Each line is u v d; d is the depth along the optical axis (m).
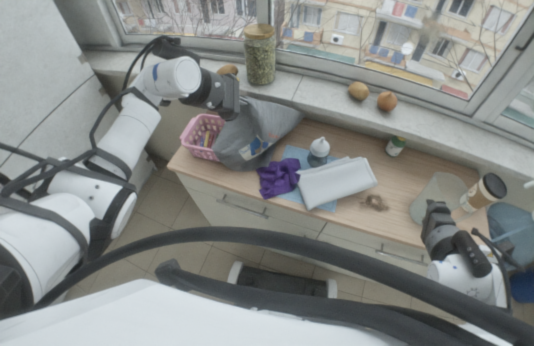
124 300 0.055
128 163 0.322
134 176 1.448
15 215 0.143
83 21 0.912
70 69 0.807
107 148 0.299
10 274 0.082
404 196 0.689
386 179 0.727
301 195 0.695
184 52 0.390
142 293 0.060
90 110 0.983
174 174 1.691
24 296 0.109
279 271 1.302
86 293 1.170
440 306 0.051
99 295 0.061
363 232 0.647
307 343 0.052
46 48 0.670
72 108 0.882
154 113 0.350
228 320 0.057
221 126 0.815
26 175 0.180
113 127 0.315
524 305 1.046
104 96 1.039
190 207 1.537
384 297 1.191
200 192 0.884
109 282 1.224
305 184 0.683
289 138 0.827
